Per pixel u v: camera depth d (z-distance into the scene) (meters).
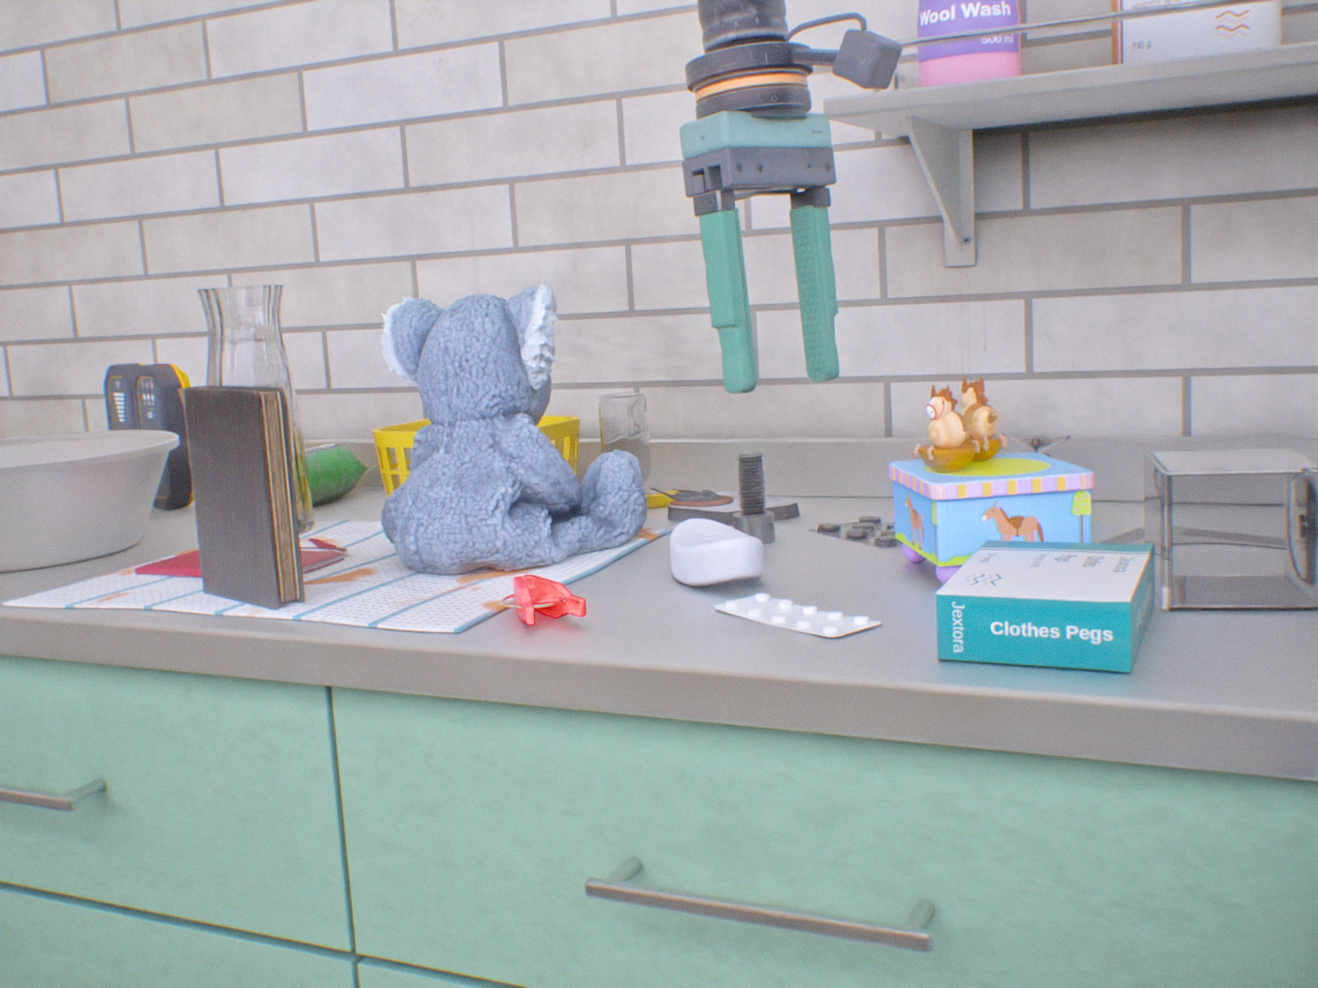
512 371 0.931
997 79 0.877
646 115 1.189
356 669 0.778
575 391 1.262
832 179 0.763
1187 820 0.611
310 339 1.386
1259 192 0.991
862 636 0.718
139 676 0.886
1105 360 1.055
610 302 1.232
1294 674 0.613
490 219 1.273
